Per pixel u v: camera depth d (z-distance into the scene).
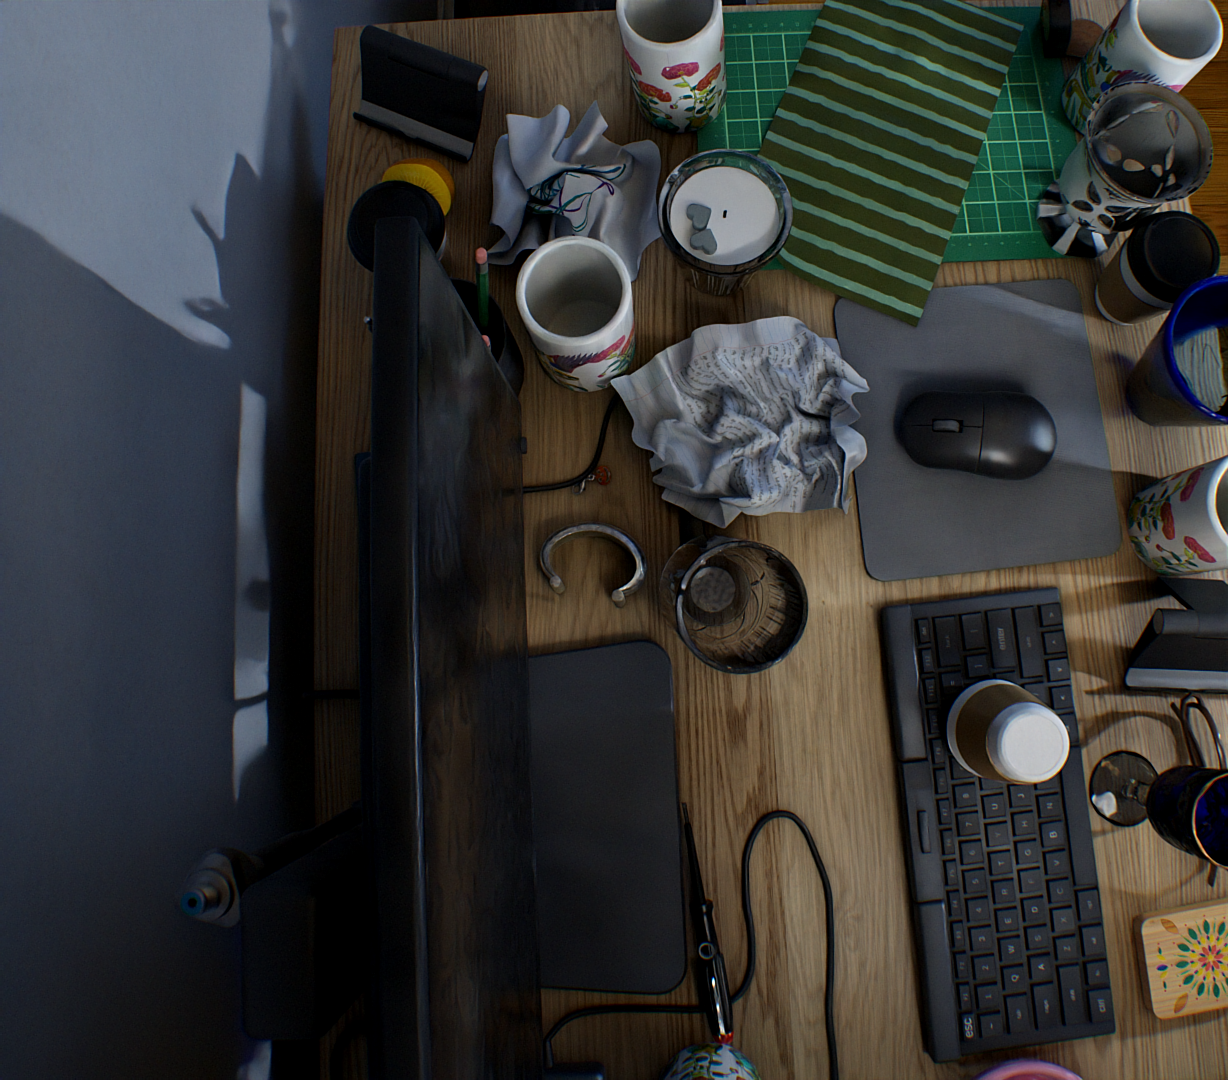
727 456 0.753
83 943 0.472
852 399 0.796
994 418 0.754
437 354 0.429
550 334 0.678
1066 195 0.765
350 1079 0.676
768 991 0.694
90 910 0.482
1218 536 0.650
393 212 0.722
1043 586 0.765
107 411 0.543
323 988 0.375
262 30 0.804
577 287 0.778
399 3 1.300
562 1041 0.684
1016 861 0.704
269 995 0.371
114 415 0.550
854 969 0.698
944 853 0.704
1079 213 0.761
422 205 0.722
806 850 0.718
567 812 0.711
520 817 0.581
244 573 0.722
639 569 0.746
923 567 0.765
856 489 0.779
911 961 0.699
